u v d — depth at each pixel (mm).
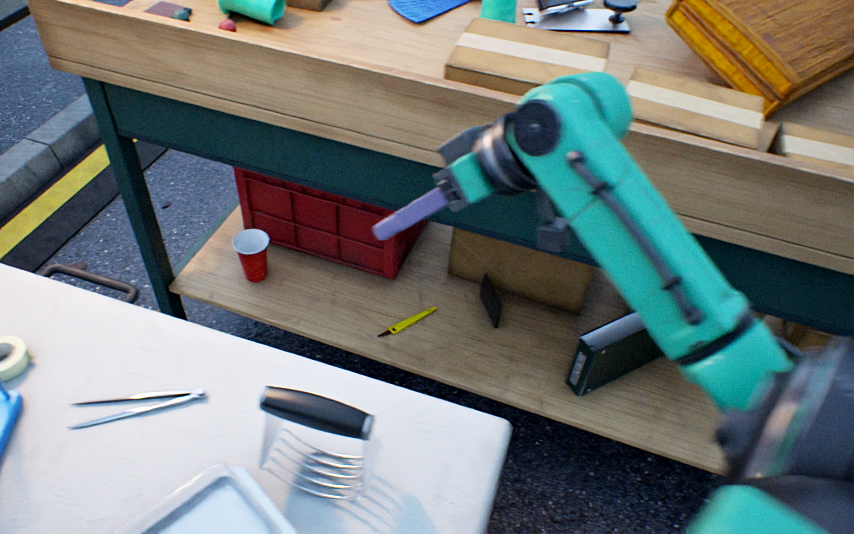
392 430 777
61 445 748
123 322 873
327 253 1625
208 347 850
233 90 1046
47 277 955
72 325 867
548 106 477
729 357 451
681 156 851
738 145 893
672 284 455
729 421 246
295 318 1513
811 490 184
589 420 1355
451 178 598
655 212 477
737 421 257
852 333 973
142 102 1187
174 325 873
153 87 1104
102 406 785
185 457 744
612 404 1383
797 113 1098
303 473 736
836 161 904
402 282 1601
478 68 963
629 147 869
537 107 482
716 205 878
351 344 1467
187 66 1047
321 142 1099
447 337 1490
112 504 703
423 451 759
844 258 862
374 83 944
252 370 828
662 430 1344
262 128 1125
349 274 1613
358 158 1093
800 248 875
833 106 1118
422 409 798
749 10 1075
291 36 1219
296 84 995
